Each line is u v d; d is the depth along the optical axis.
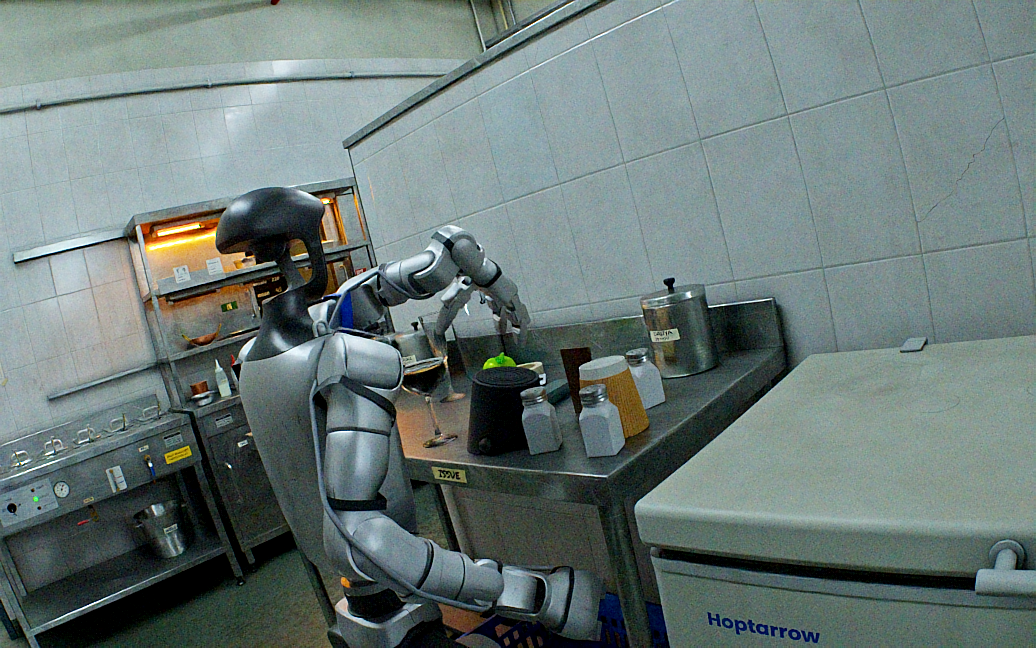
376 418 0.629
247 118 3.634
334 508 0.591
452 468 1.055
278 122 3.780
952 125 0.903
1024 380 0.668
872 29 0.951
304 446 0.688
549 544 1.934
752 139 1.179
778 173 1.162
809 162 1.111
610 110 1.390
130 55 3.114
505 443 1.032
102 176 3.005
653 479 1.580
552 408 0.992
